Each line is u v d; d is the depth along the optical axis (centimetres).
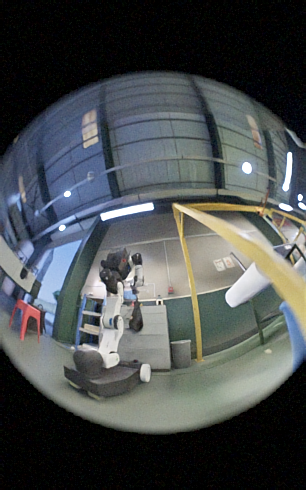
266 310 107.2
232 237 38.2
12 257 56.8
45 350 29.7
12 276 52.2
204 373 43.9
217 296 161.4
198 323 109.6
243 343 80.8
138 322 106.4
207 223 62.6
